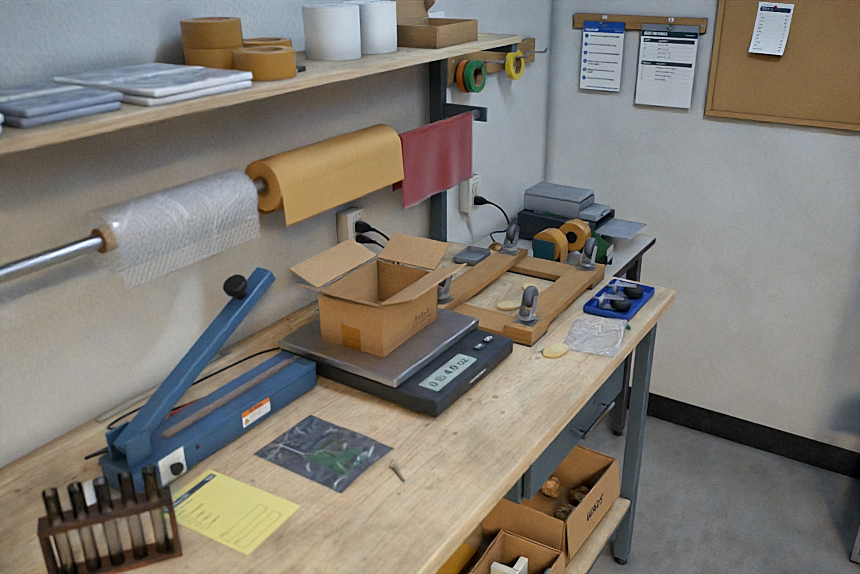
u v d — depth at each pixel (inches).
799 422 109.28
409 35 69.92
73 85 48.83
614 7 104.11
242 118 65.40
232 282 54.93
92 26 52.44
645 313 74.95
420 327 66.08
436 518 48.39
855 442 105.82
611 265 96.64
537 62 108.60
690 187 106.65
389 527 47.68
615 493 85.42
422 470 52.85
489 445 55.42
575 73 110.27
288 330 72.43
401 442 55.87
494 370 65.20
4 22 47.56
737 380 112.33
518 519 79.08
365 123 79.38
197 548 46.15
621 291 78.78
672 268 112.09
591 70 108.16
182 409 55.77
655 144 107.34
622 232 99.57
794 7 91.95
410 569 44.43
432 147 77.55
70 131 40.61
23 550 46.09
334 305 62.72
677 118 104.46
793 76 94.51
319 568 44.57
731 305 109.06
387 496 50.38
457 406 60.16
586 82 109.14
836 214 97.49
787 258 102.64
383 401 60.94
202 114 61.80
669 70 102.29
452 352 64.48
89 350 57.64
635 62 105.05
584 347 68.76
